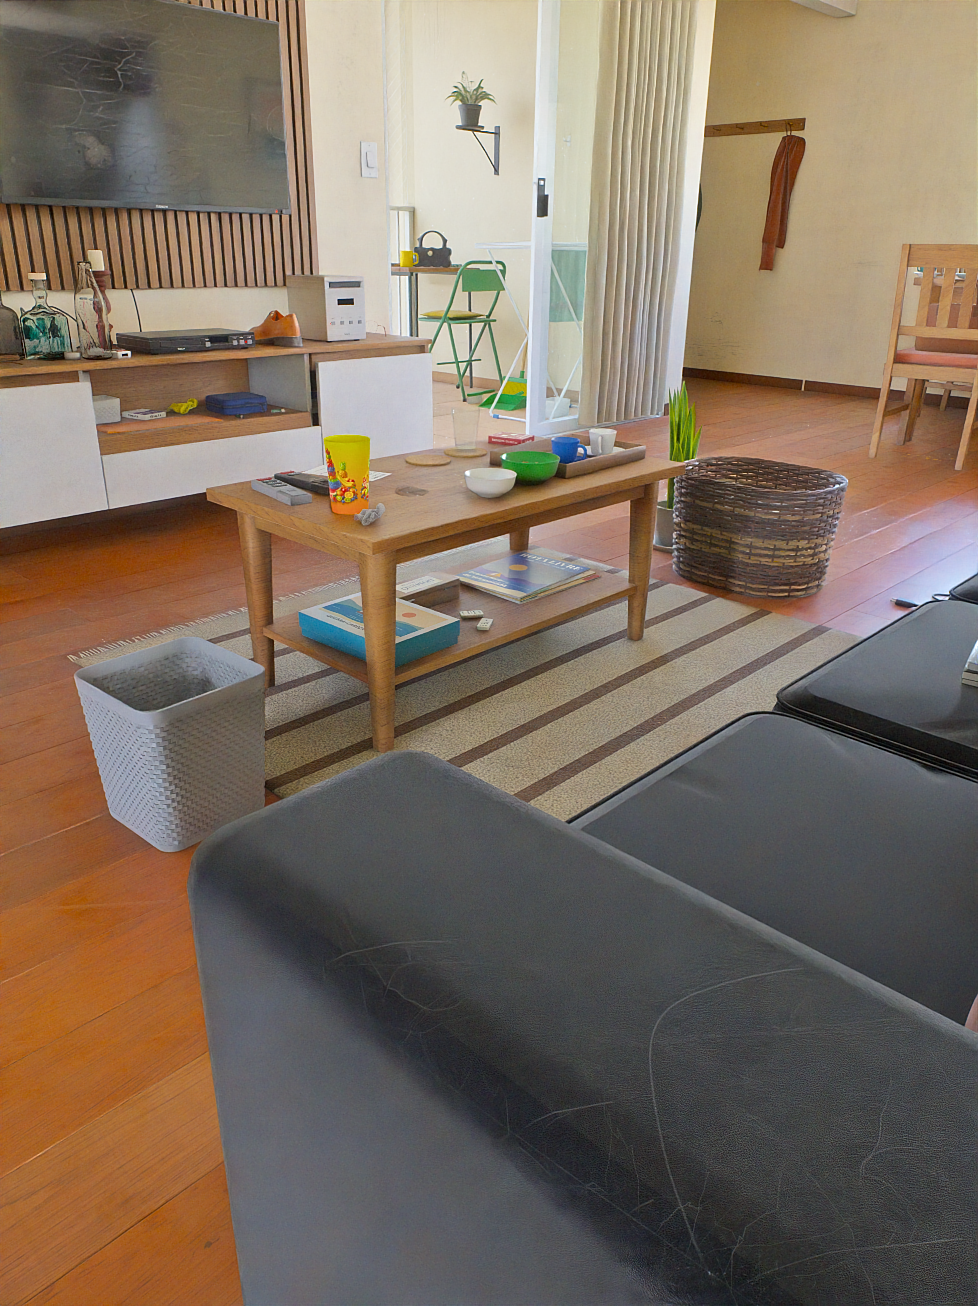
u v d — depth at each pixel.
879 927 0.711
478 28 5.558
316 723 1.851
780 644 2.261
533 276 4.364
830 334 6.243
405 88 6.069
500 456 1.905
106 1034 1.124
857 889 0.753
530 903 0.504
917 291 5.805
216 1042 0.592
